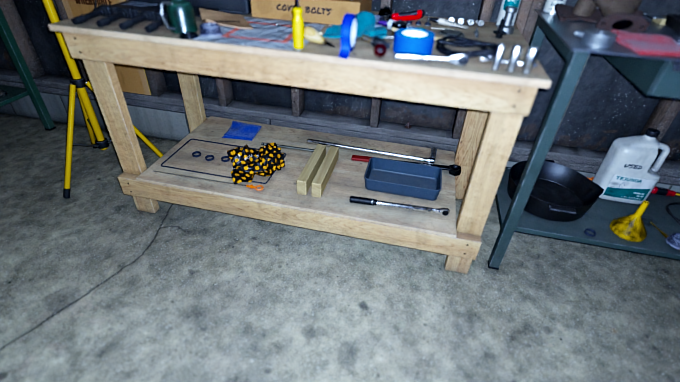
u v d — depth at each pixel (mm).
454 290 1415
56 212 1672
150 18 1261
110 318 1260
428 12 1608
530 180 1251
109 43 1199
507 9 1299
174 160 1648
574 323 1321
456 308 1351
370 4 1495
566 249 1619
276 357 1175
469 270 1499
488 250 1594
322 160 1668
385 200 1481
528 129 1803
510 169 1575
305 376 1131
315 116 1953
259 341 1216
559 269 1524
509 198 1560
